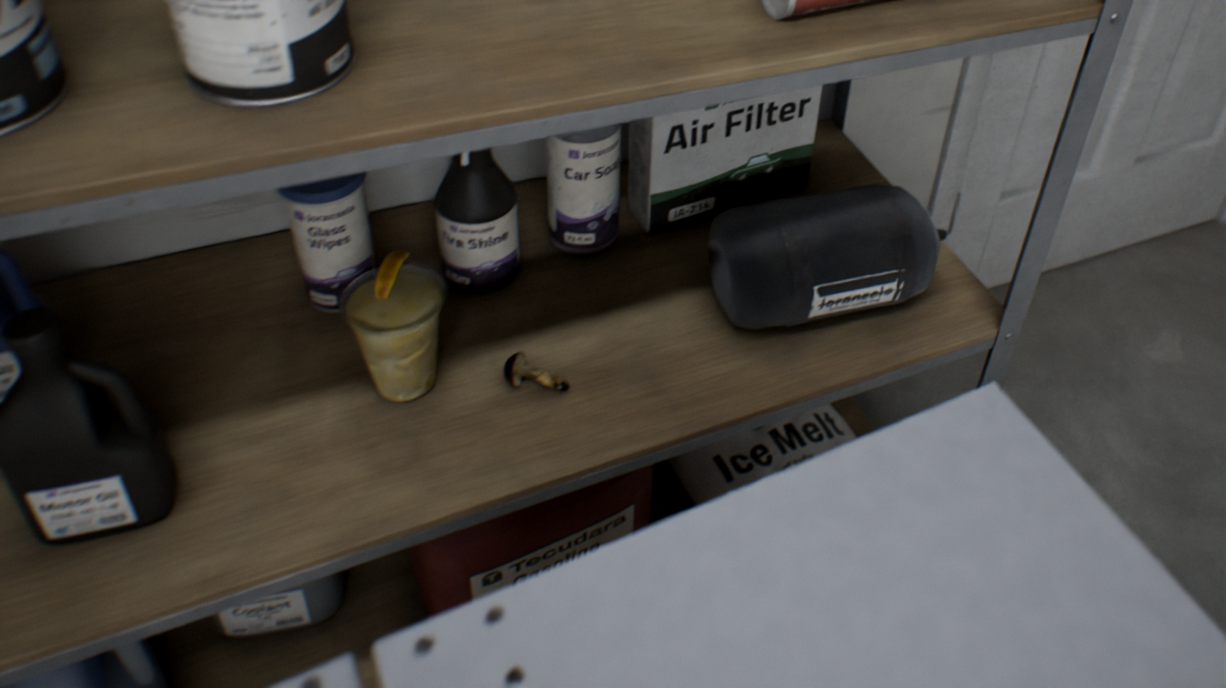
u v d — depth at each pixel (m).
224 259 1.148
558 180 1.151
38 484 0.805
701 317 1.142
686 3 0.858
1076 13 0.919
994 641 0.524
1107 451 1.697
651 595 0.528
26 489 0.806
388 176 1.232
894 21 0.866
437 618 0.507
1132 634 0.534
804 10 0.840
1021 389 1.794
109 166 0.613
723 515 0.571
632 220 1.271
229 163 0.630
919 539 0.570
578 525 1.226
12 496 0.885
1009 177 1.837
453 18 0.800
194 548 0.861
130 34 0.737
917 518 0.581
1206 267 2.125
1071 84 1.754
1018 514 0.589
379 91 0.706
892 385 1.774
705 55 0.789
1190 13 1.794
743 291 1.061
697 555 0.549
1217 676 0.520
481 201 1.077
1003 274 1.988
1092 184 1.954
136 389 0.990
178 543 0.864
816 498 0.586
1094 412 1.766
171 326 1.060
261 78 0.666
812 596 0.535
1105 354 1.885
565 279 1.173
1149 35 1.772
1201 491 1.647
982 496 0.597
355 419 0.985
